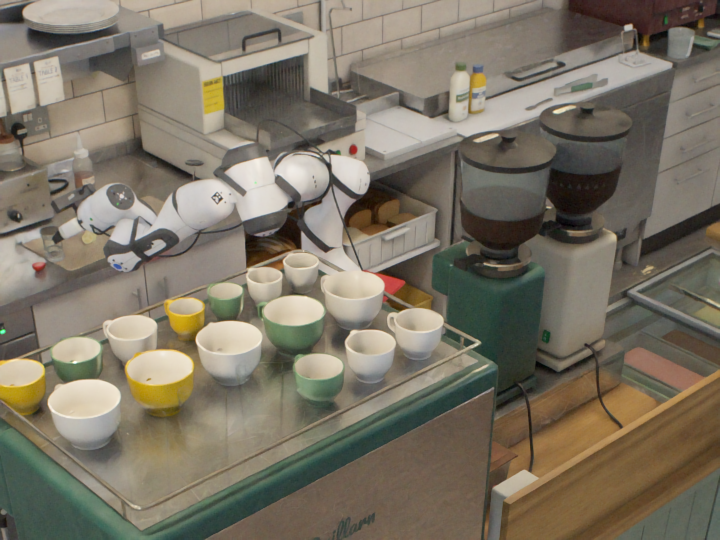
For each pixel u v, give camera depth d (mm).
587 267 2684
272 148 3677
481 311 2560
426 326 2101
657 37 5112
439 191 4397
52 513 1854
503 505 2286
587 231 2643
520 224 2437
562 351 2785
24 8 3536
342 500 1948
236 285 2158
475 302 2561
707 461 2734
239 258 3785
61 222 3651
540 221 2475
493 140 2442
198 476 1813
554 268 2687
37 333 3401
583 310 2755
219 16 3984
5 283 3352
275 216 2935
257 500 1808
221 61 3666
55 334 3444
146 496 1773
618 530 2573
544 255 2692
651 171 5113
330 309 2125
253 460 1847
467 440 2115
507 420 2704
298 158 2973
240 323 2021
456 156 4296
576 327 2768
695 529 2930
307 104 3968
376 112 4330
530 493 2305
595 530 2537
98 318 3521
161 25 3594
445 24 4806
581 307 2743
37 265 3401
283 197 2955
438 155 4161
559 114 2563
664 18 4981
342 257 3348
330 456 1881
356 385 2014
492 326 2559
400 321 2082
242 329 2026
